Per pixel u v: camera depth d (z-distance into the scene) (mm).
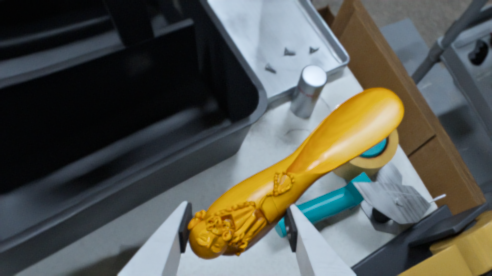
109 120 393
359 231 473
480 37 820
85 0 376
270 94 455
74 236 351
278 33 468
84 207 284
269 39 463
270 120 454
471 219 377
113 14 278
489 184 905
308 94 409
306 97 416
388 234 485
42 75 293
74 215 283
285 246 443
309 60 477
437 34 1497
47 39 382
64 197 372
